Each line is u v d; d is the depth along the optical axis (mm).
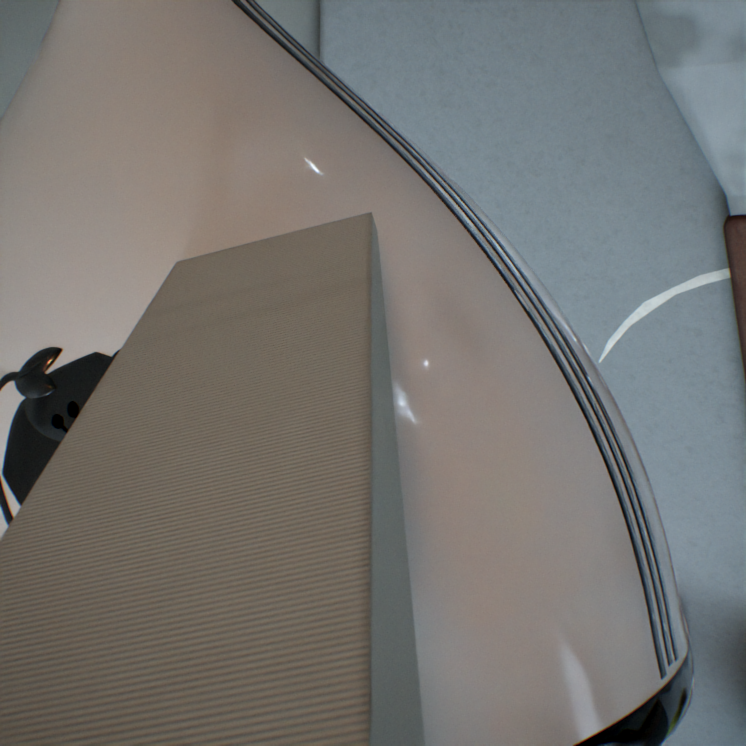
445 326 89
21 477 81
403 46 362
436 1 347
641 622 92
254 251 82
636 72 331
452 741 79
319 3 378
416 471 82
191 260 84
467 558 81
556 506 88
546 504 87
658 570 98
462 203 104
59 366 84
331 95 105
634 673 90
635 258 372
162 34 103
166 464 54
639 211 360
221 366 63
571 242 379
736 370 381
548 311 102
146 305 85
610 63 333
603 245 374
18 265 90
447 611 80
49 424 82
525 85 351
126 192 91
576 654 85
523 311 97
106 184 92
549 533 86
